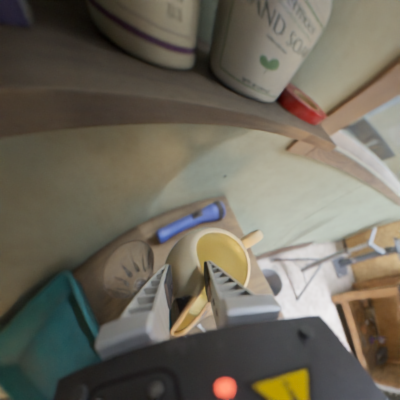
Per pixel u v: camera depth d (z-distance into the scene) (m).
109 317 0.133
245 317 0.056
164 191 0.092
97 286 0.089
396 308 2.039
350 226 1.161
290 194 0.369
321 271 1.686
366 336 2.172
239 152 0.101
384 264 1.730
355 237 1.703
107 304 0.122
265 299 0.063
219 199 0.226
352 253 1.905
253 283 0.359
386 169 0.281
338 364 0.057
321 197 0.460
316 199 0.469
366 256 1.538
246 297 0.059
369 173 0.279
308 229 0.903
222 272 0.076
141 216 0.101
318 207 0.565
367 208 0.720
